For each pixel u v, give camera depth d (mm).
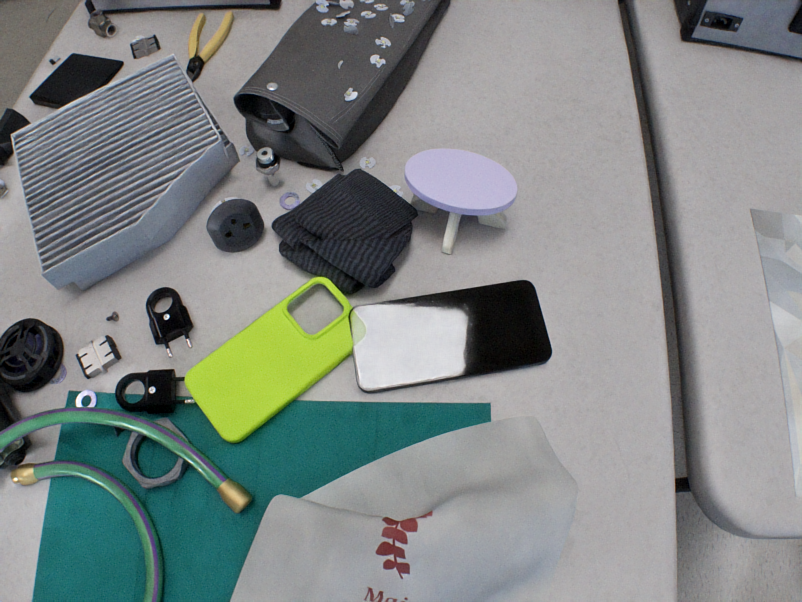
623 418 443
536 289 497
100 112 542
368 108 554
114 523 412
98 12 660
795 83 618
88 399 459
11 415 428
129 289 506
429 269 508
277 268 512
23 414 453
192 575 396
